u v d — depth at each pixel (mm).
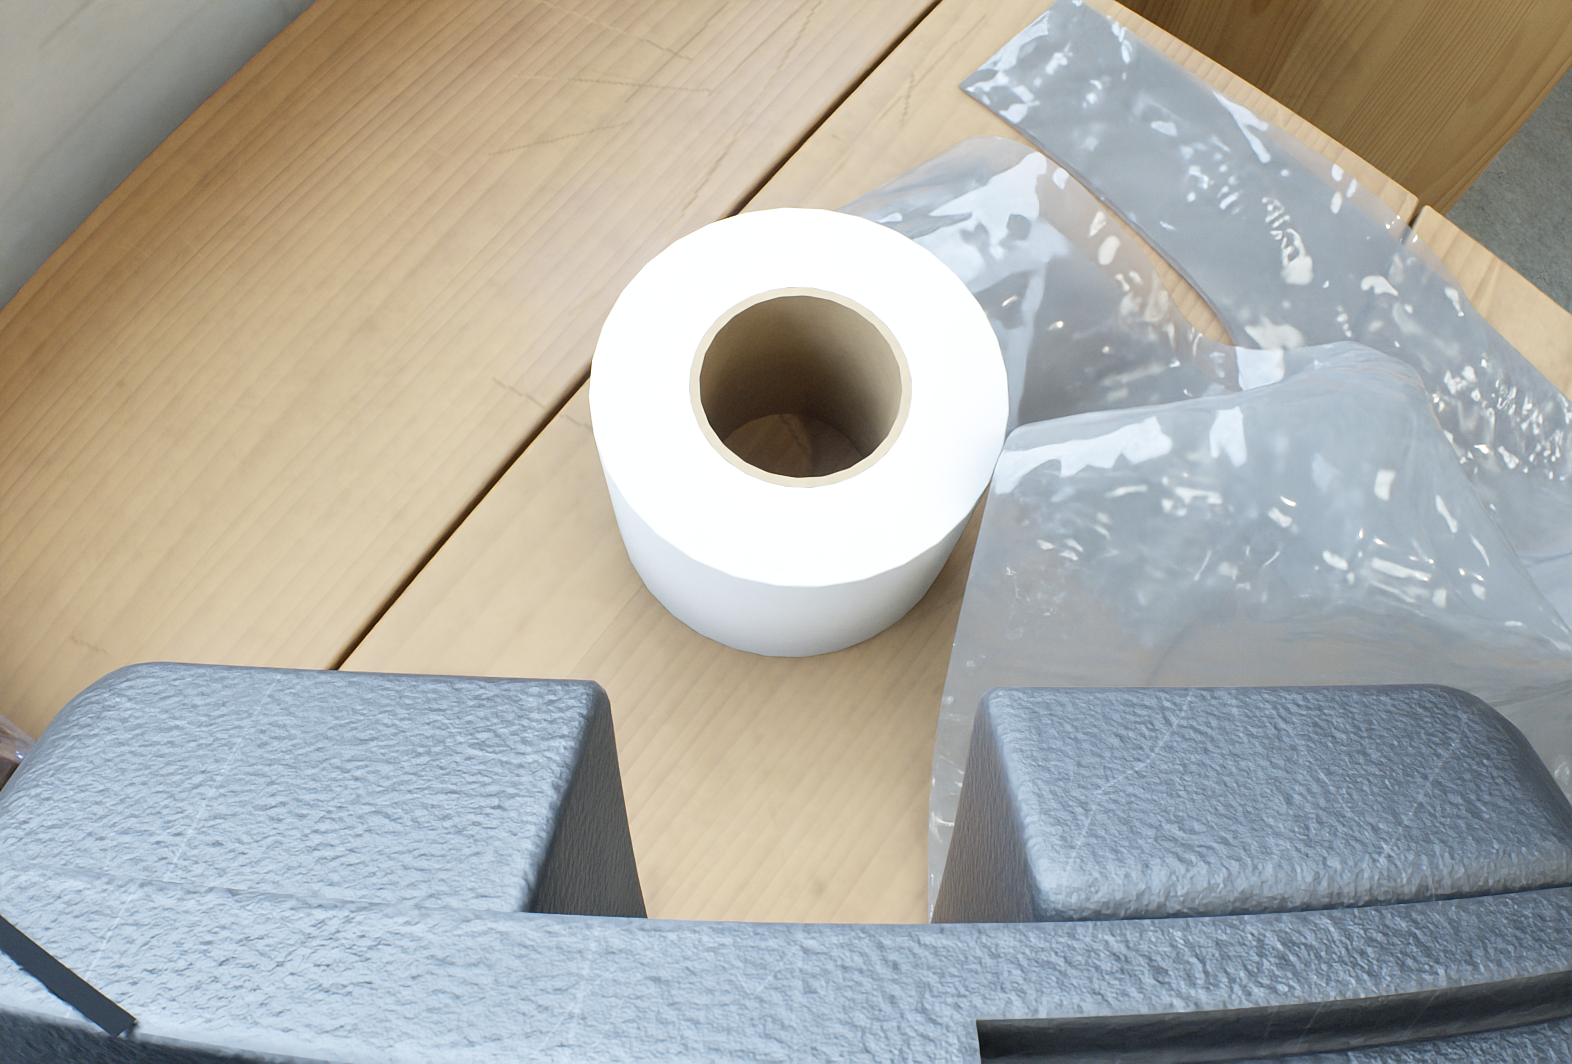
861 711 283
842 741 281
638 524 240
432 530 293
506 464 301
